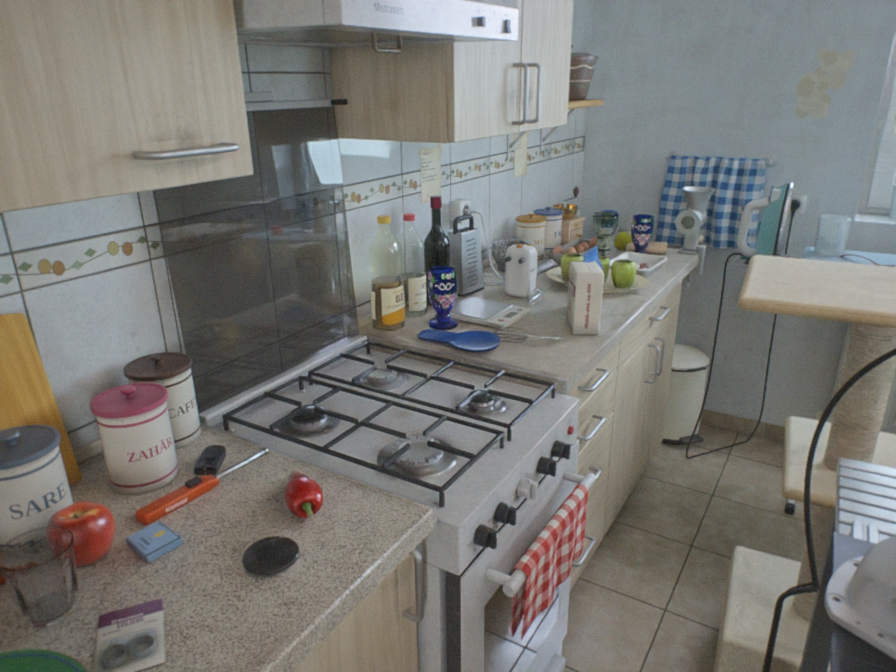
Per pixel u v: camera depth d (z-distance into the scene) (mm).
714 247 2658
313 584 853
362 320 1732
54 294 1060
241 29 923
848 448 1413
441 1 1007
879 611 734
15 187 689
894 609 721
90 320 1118
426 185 1900
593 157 2895
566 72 1815
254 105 1292
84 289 1100
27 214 1006
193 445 1181
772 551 2201
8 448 899
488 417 1325
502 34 1181
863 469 1111
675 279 2152
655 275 2160
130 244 1155
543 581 1181
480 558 1084
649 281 2007
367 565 884
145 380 1109
